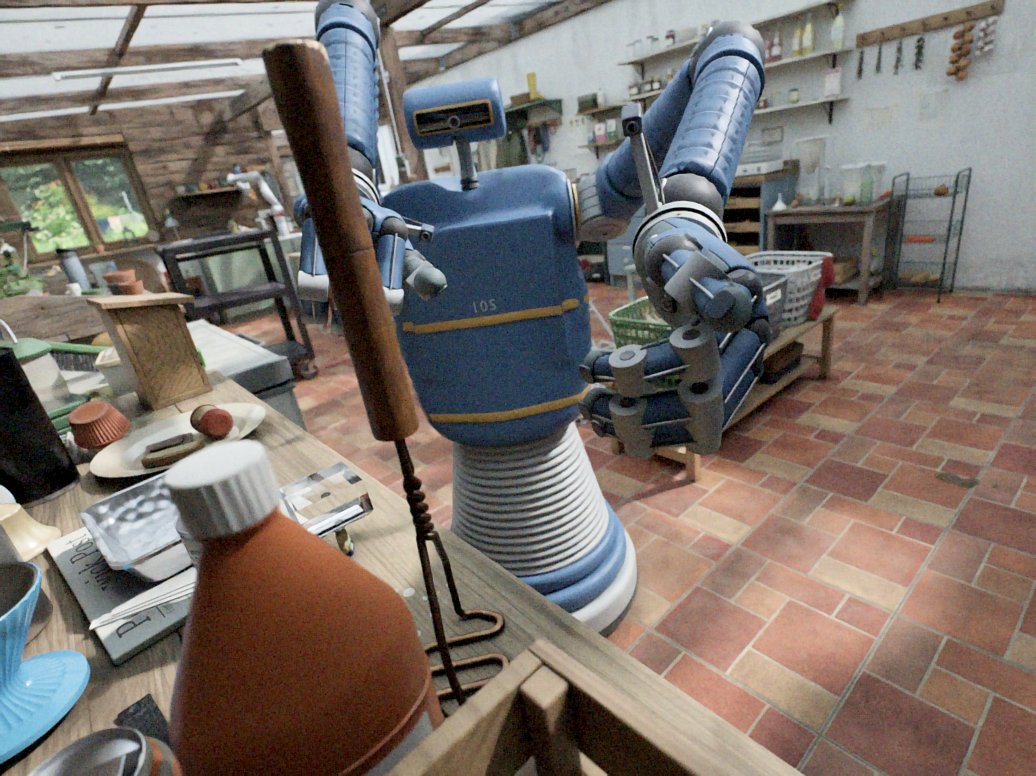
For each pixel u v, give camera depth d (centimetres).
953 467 197.2
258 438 84.9
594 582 144.0
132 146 582.3
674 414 35.5
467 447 138.9
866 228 357.9
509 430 129.9
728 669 135.7
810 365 273.3
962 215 357.0
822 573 159.9
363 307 27.4
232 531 18.0
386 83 360.3
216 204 643.5
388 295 53.5
